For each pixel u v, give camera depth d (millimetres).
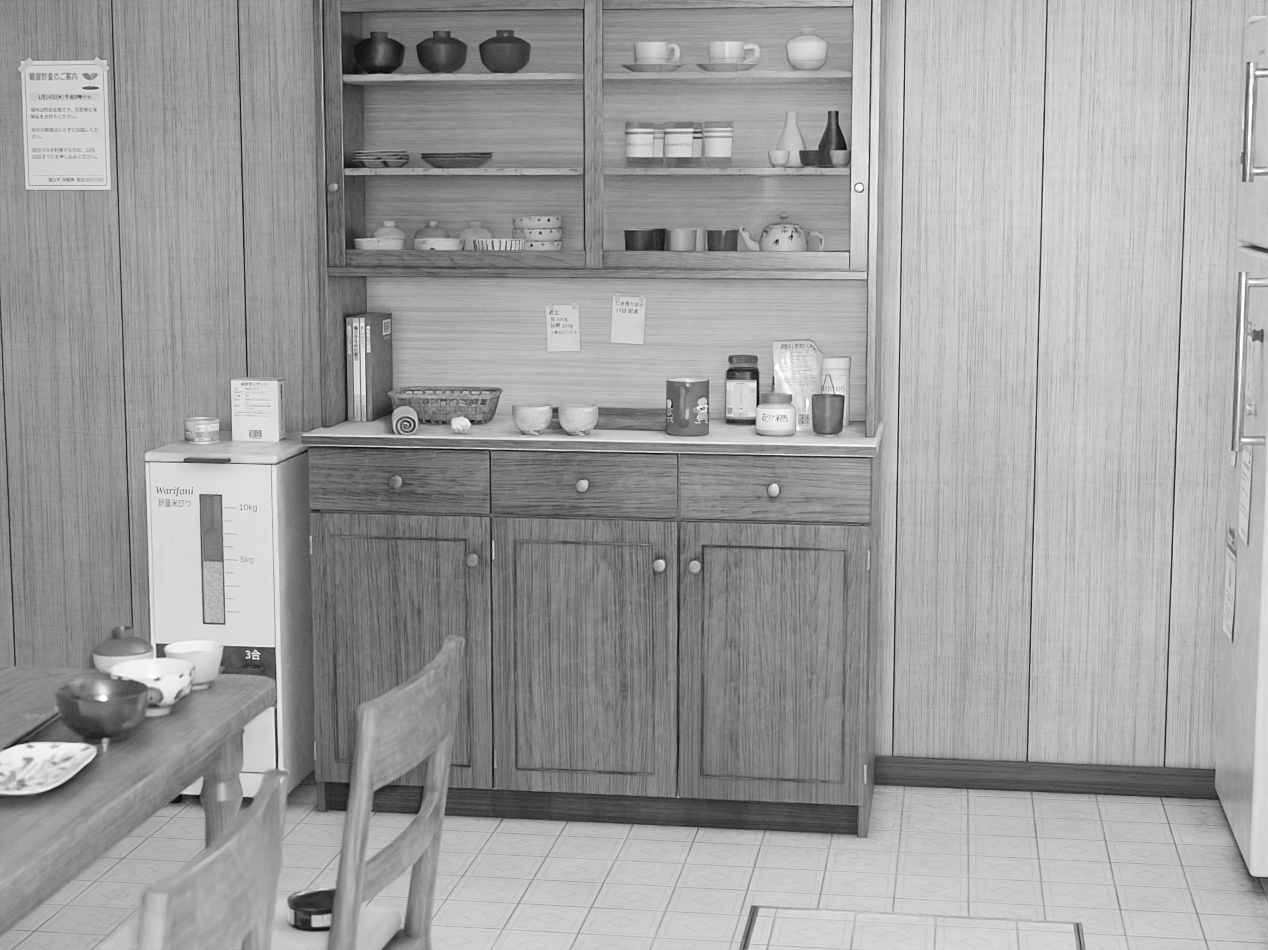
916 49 4925
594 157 4743
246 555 4880
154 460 4880
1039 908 4306
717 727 4756
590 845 4708
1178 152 4867
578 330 5124
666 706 4767
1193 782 5047
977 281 4977
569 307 5120
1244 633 4519
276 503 4853
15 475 5413
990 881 4469
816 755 4730
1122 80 4864
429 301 5172
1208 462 4952
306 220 5205
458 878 4490
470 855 4640
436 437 4754
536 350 5148
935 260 4985
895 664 5131
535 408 4751
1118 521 5003
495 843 4723
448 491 4776
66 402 5365
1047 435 5001
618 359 5120
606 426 4876
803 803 4791
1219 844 4713
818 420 4732
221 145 5212
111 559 5405
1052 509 5023
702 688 4744
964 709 5121
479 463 4756
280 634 4898
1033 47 4885
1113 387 4962
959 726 5128
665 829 4822
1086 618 5046
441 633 4825
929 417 5037
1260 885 4443
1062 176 4914
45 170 5288
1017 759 5117
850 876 4501
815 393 4868
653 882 4464
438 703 2740
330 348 4905
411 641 4838
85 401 5357
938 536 5073
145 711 2785
